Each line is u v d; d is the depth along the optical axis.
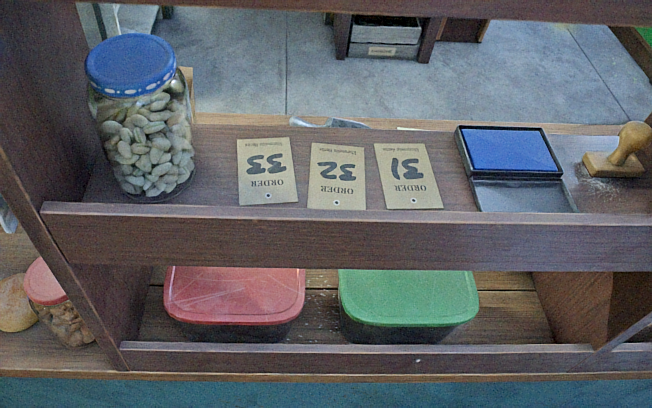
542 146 0.569
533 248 0.455
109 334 0.601
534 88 2.532
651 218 0.434
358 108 2.354
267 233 0.431
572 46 2.824
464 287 0.693
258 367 0.691
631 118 2.406
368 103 2.383
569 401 0.885
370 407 0.887
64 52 0.449
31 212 0.405
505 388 0.814
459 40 2.778
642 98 2.521
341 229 0.427
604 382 0.803
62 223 0.418
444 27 2.714
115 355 0.651
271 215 0.417
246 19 2.839
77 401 0.852
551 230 0.432
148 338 0.737
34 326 0.740
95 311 0.550
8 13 0.352
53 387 0.792
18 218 0.411
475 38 2.769
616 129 1.120
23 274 0.751
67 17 0.453
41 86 0.407
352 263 0.474
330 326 0.765
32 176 0.396
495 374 0.725
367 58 2.637
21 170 0.378
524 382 0.791
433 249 0.454
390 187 0.530
